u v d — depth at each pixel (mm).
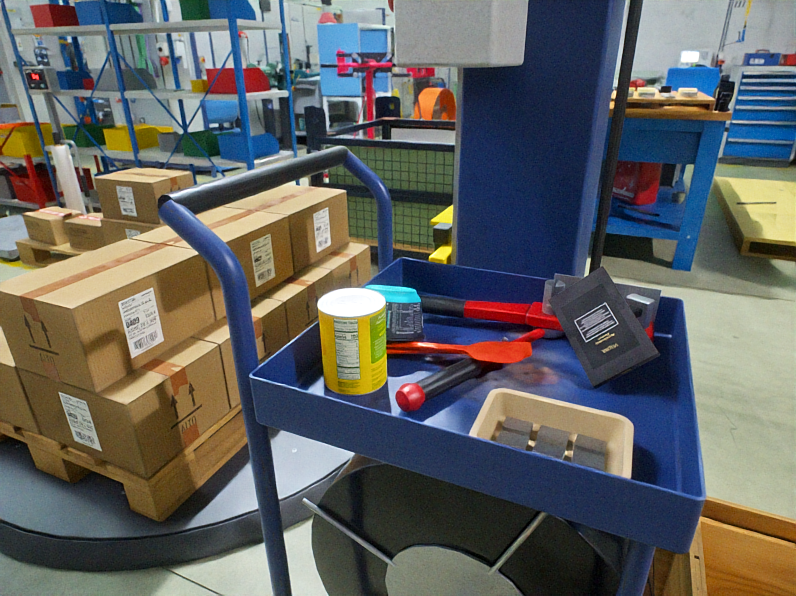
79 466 1434
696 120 2717
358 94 6650
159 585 1229
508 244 1094
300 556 1298
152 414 1227
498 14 750
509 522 611
